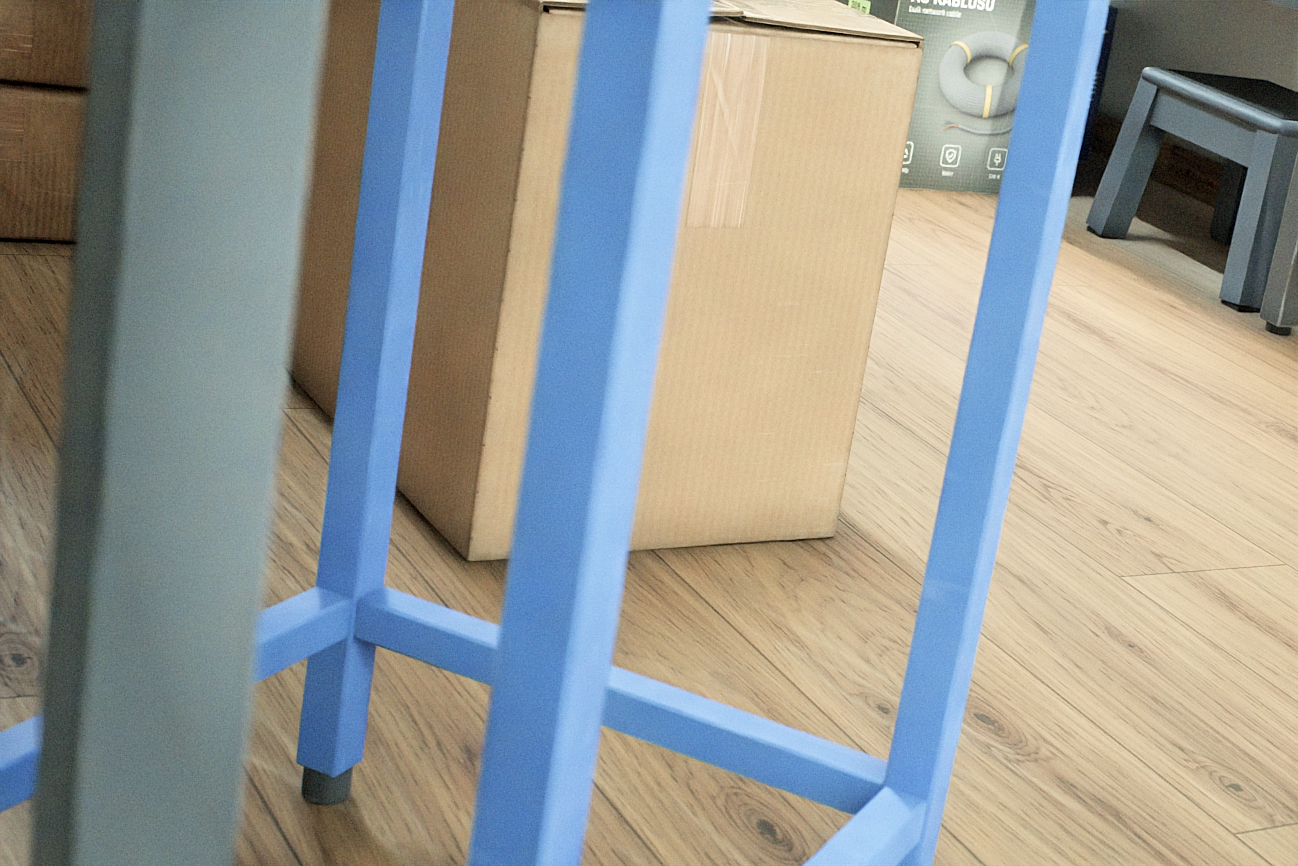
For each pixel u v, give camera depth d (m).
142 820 0.458
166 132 0.413
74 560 0.445
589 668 0.689
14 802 0.988
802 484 1.764
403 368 1.190
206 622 0.451
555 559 0.670
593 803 1.313
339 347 1.812
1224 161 3.499
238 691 0.460
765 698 1.495
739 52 1.595
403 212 1.149
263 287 0.434
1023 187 1.032
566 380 0.656
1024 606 1.745
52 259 2.090
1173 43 3.600
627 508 0.683
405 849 1.223
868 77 1.668
